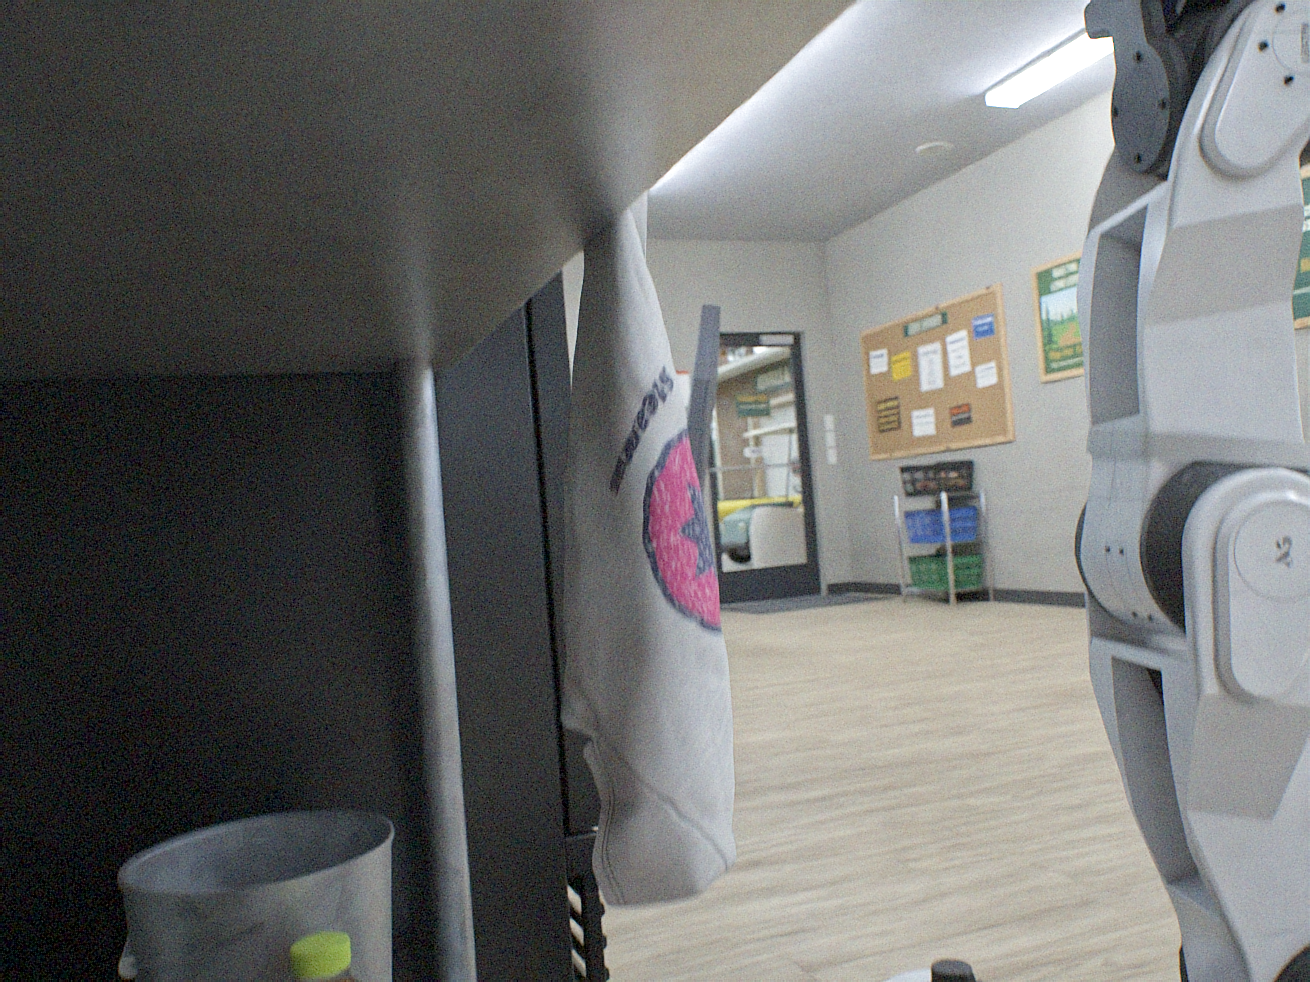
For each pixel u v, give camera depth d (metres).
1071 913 1.688
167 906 0.775
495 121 0.463
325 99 0.426
